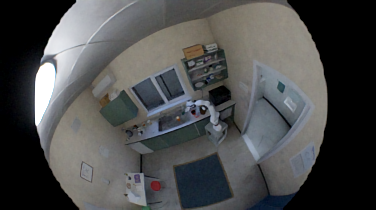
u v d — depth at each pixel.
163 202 1.253
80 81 0.628
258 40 0.558
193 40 1.529
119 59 1.439
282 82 1.276
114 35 0.462
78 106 0.997
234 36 0.934
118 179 1.208
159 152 2.663
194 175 1.771
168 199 1.328
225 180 1.362
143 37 1.242
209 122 2.049
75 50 0.151
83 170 0.464
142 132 2.217
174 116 2.374
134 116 1.988
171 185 1.687
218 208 0.781
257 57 0.741
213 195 1.153
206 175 1.665
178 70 1.939
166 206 1.132
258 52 0.676
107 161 1.270
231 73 1.635
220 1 0.373
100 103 1.627
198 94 2.348
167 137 2.265
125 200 0.832
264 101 2.376
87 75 0.753
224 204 0.821
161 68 1.791
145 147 2.438
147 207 0.882
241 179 1.178
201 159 2.066
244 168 1.360
